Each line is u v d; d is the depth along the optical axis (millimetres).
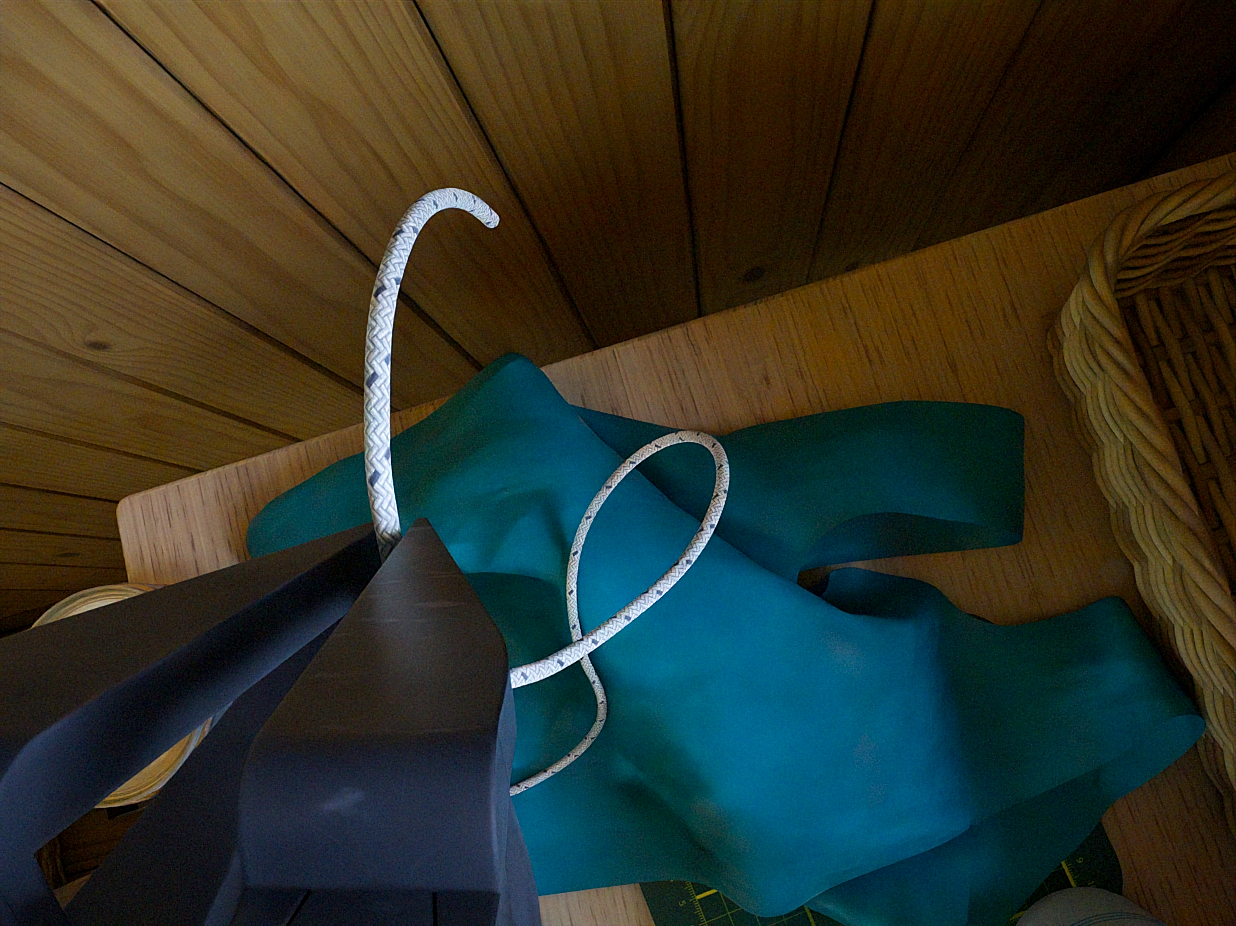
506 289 586
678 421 410
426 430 393
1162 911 358
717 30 383
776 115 466
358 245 476
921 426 368
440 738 71
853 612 377
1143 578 356
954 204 664
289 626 113
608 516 338
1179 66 543
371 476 132
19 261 404
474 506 347
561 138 430
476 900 67
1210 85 583
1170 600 336
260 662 106
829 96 462
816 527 351
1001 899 361
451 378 729
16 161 341
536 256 550
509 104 393
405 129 389
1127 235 316
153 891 101
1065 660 371
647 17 362
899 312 405
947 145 560
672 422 410
